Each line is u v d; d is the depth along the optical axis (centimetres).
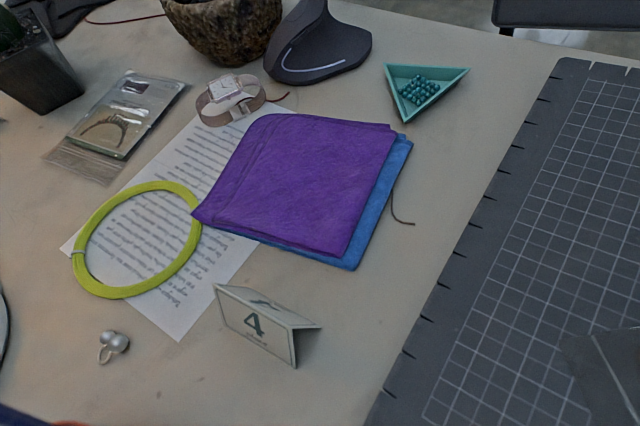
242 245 37.5
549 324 28.0
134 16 60.9
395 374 28.2
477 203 34.9
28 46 47.6
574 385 26.0
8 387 35.1
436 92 41.9
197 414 30.9
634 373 25.8
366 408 28.7
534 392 26.2
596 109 35.7
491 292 29.7
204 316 34.7
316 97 45.4
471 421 26.1
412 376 27.9
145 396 32.3
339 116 43.3
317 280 34.3
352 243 34.0
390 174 36.9
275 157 39.9
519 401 26.1
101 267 39.4
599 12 55.6
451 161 37.6
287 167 38.9
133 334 35.2
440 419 26.4
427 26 47.5
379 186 36.5
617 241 29.9
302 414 29.4
